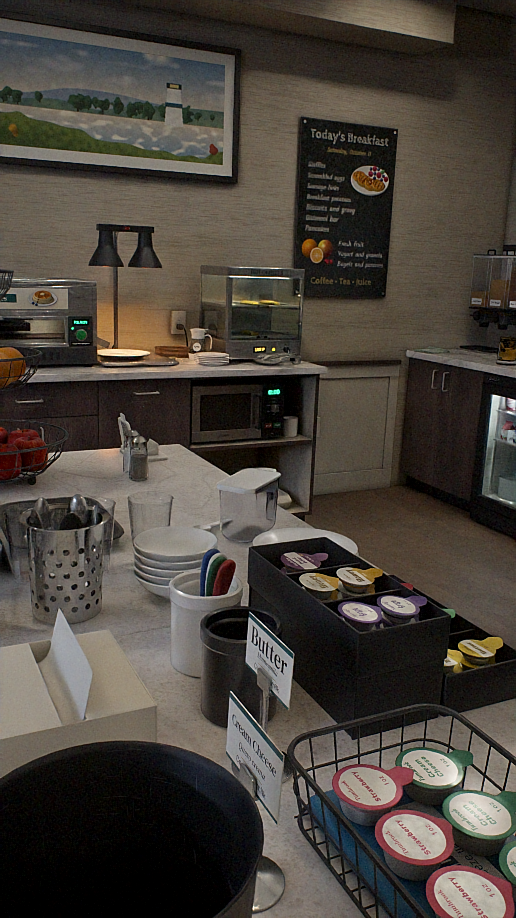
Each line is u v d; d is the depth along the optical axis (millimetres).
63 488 1625
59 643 799
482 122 4580
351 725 701
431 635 803
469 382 4240
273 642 707
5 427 3211
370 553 3763
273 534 1274
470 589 3380
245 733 588
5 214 3591
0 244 3613
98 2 3547
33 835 474
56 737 681
